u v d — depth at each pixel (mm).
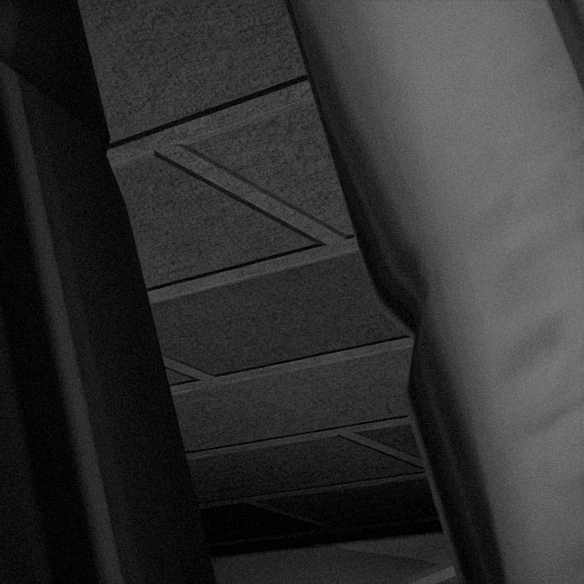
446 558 595
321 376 508
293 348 481
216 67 310
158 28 296
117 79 317
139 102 326
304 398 534
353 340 471
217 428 577
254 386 523
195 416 562
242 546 801
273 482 658
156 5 288
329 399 533
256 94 320
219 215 382
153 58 307
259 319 456
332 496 679
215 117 331
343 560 627
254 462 625
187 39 300
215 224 388
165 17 292
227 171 357
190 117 332
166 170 358
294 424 567
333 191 365
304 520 731
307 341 474
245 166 354
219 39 299
